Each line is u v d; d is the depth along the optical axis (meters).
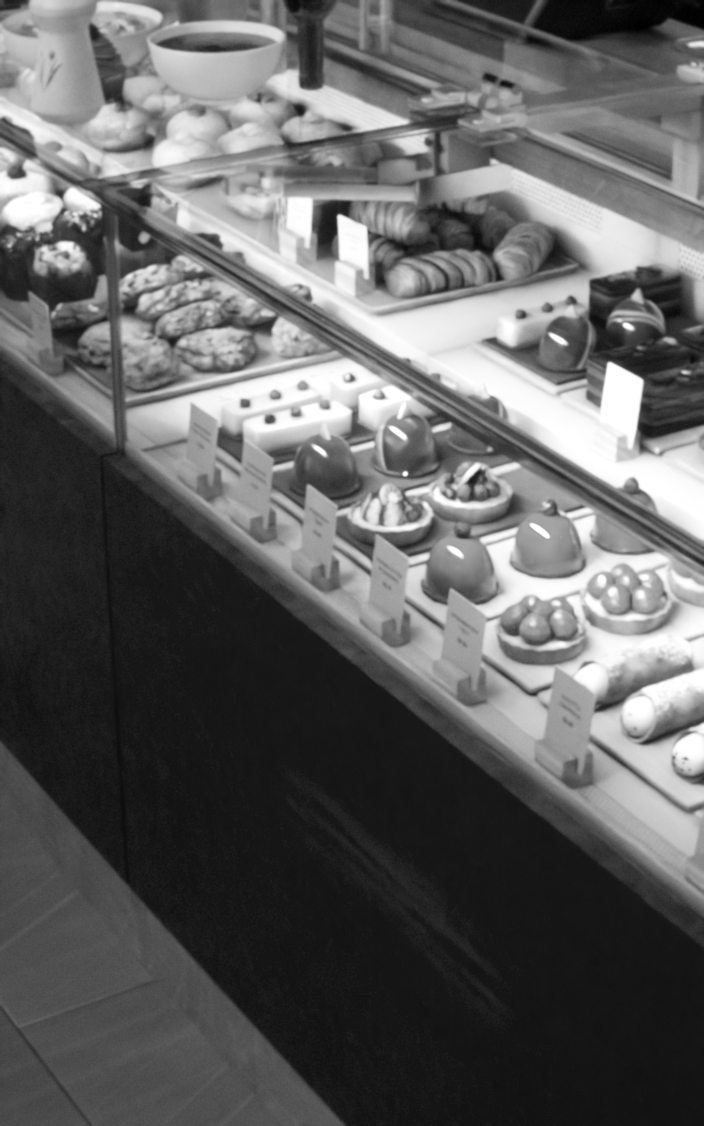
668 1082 1.522
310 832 1.929
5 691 2.559
